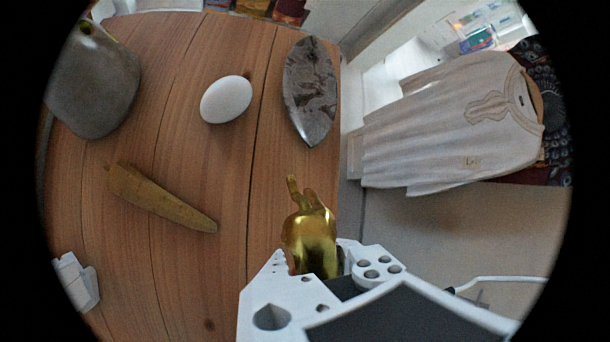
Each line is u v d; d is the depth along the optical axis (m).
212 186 0.164
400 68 2.061
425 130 0.719
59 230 0.068
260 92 0.191
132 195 0.109
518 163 0.307
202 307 0.139
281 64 0.205
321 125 0.205
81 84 0.053
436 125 0.656
